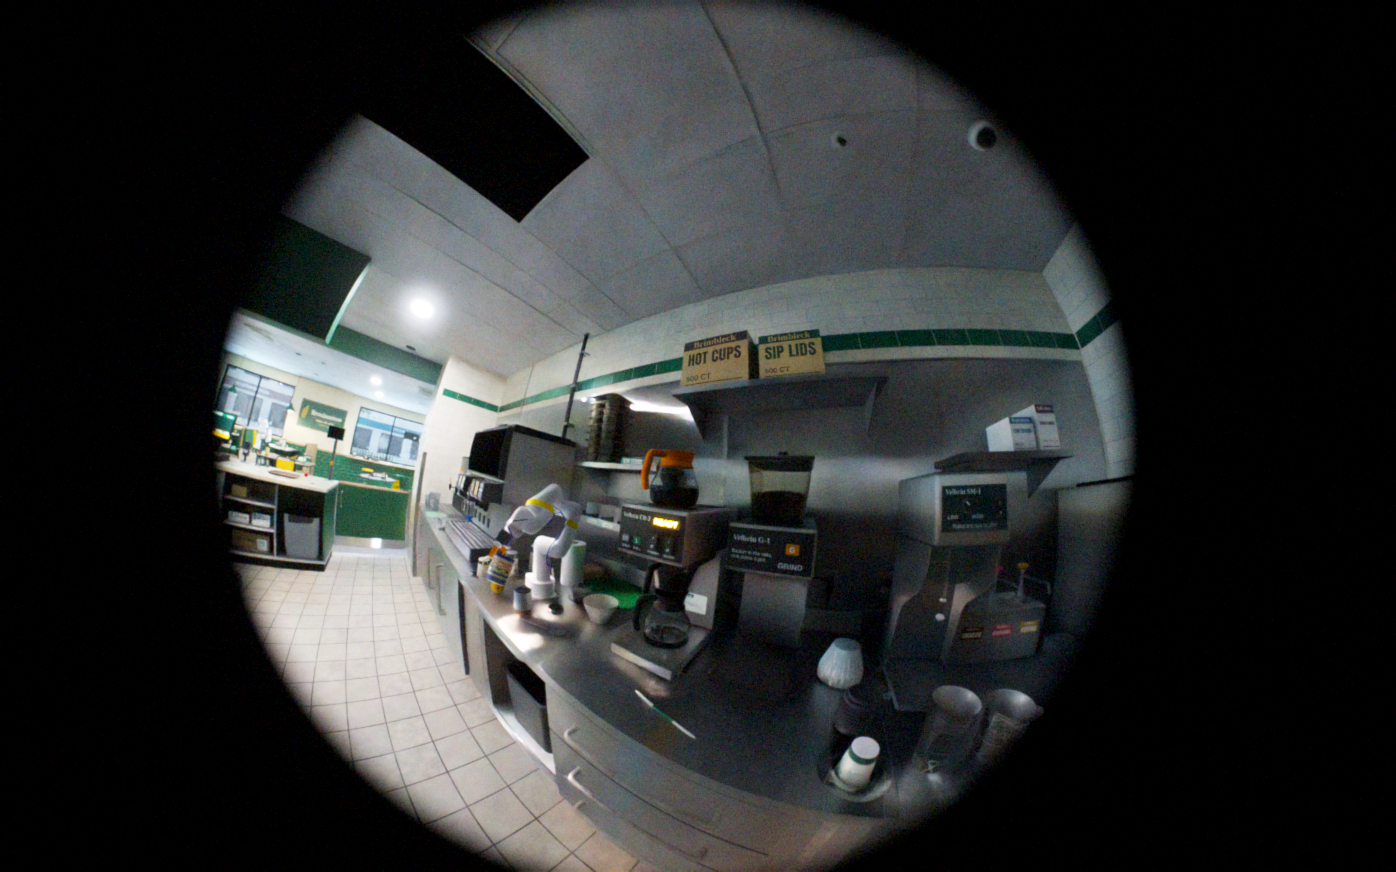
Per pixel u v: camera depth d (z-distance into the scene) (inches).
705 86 14.39
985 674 9.79
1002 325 23.13
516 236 39.50
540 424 86.62
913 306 34.07
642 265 50.37
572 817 12.35
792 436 42.91
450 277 47.40
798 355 34.95
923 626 18.04
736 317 54.46
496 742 22.41
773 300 50.48
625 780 10.63
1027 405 19.83
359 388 138.49
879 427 35.19
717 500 47.41
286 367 72.47
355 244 25.03
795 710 15.43
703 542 27.68
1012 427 17.51
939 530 14.86
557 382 87.08
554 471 62.34
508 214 33.45
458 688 31.53
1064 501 11.37
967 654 13.35
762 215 34.56
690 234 41.18
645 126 20.59
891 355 35.75
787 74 10.81
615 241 43.55
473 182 24.55
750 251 43.41
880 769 6.28
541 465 58.93
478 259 43.72
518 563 49.17
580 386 78.24
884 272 37.86
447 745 16.60
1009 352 22.35
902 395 33.78
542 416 87.11
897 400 34.16
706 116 18.75
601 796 12.13
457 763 14.19
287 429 86.04
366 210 19.08
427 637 42.65
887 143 15.01
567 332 79.10
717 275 51.64
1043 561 13.68
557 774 15.50
